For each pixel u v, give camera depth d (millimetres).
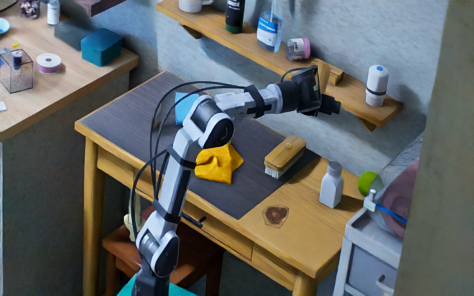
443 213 1212
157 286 2406
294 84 2434
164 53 3351
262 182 2923
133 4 3371
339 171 2837
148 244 2408
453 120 1169
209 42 3224
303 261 2676
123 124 3062
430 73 2787
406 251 1260
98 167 3081
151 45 3375
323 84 2704
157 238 2392
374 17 2843
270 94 2408
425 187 1217
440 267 1236
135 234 2453
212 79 3260
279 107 2406
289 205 2858
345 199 2913
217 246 3244
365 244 2544
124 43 3446
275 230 2762
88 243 3209
